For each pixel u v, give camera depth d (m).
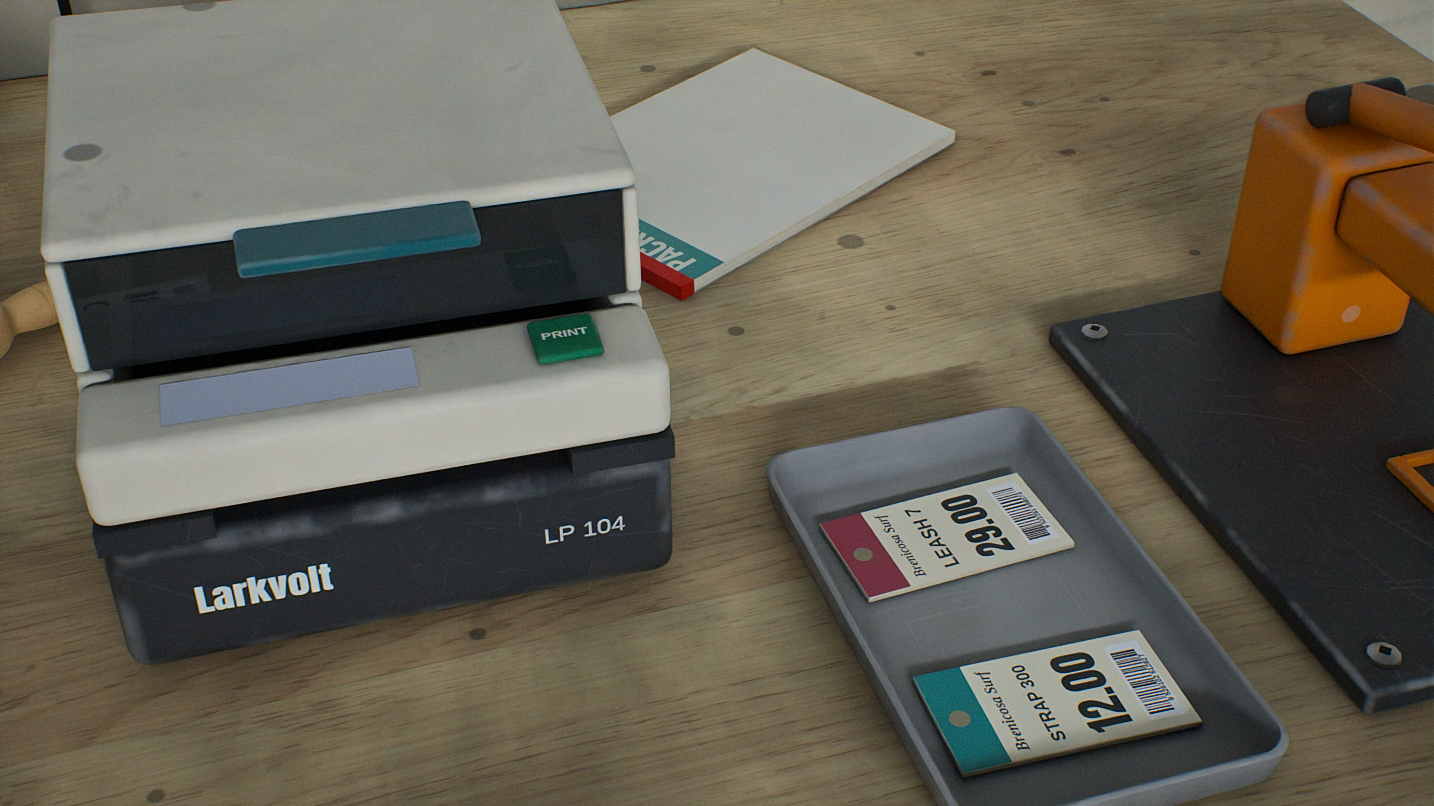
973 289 0.857
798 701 0.642
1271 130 0.762
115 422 0.606
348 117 0.669
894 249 0.886
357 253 0.599
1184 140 0.972
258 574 0.638
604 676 0.653
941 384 0.795
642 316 0.657
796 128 0.970
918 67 1.046
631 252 0.656
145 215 0.612
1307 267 0.760
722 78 1.019
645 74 1.042
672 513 0.726
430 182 0.630
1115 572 0.689
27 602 0.688
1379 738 0.629
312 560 0.640
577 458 0.645
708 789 0.610
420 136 0.657
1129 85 1.024
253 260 0.593
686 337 0.826
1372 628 0.655
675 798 0.607
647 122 0.977
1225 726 0.628
